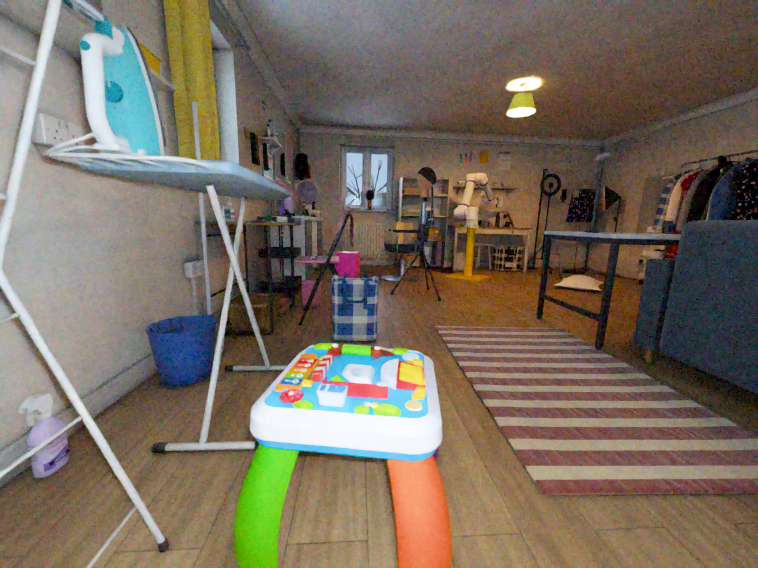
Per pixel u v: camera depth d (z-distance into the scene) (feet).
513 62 10.118
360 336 6.712
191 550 2.415
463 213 15.179
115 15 4.286
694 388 5.120
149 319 5.072
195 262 6.232
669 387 5.061
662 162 15.093
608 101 12.998
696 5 7.356
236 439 3.649
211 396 3.623
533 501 2.927
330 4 7.649
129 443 3.539
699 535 2.641
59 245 3.519
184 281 6.093
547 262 8.500
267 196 4.708
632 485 3.097
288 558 2.376
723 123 12.594
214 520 2.660
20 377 3.126
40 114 3.166
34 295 3.252
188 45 5.411
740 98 11.981
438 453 3.510
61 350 3.559
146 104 2.373
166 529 2.573
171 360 4.619
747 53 9.264
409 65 10.485
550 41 8.927
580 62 10.011
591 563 2.397
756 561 2.444
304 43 9.353
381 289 12.180
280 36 9.031
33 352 3.250
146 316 4.999
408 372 2.689
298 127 17.169
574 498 2.971
